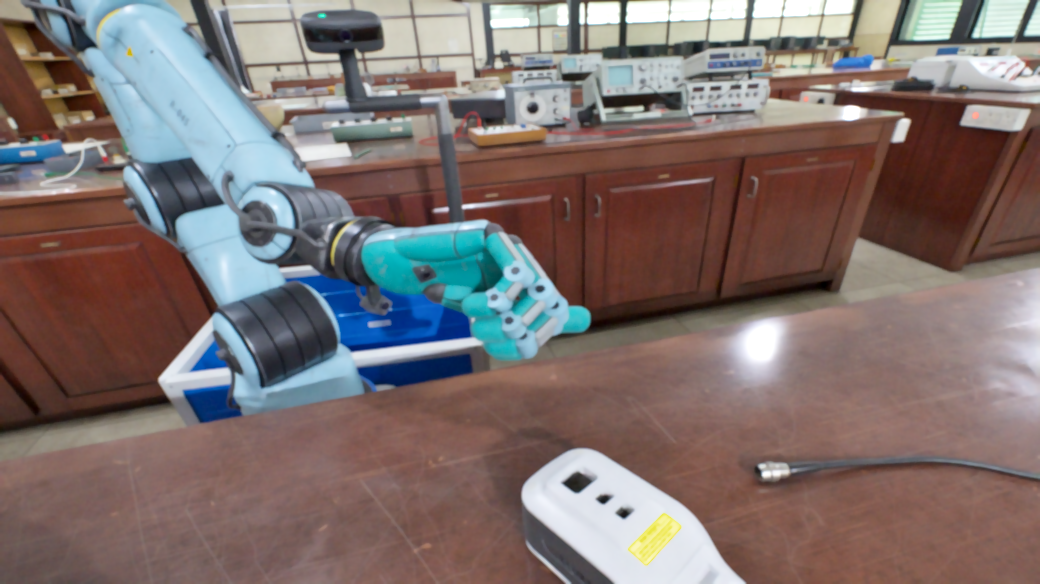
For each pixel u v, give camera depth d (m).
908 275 2.404
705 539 0.256
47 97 5.275
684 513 0.266
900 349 0.475
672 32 11.799
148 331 1.542
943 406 0.401
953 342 0.482
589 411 0.415
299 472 0.368
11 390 1.528
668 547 0.246
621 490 0.275
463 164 1.542
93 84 6.343
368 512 0.333
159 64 0.441
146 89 0.451
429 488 0.349
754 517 0.316
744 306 2.199
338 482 0.358
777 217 1.958
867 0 12.495
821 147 1.857
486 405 0.428
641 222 1.805
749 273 2.074
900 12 6.837
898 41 6.936
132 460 0.387
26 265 1.360
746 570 0.284
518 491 0.343
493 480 0.353
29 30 5.670
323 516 0.331
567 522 0.262
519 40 11.030
